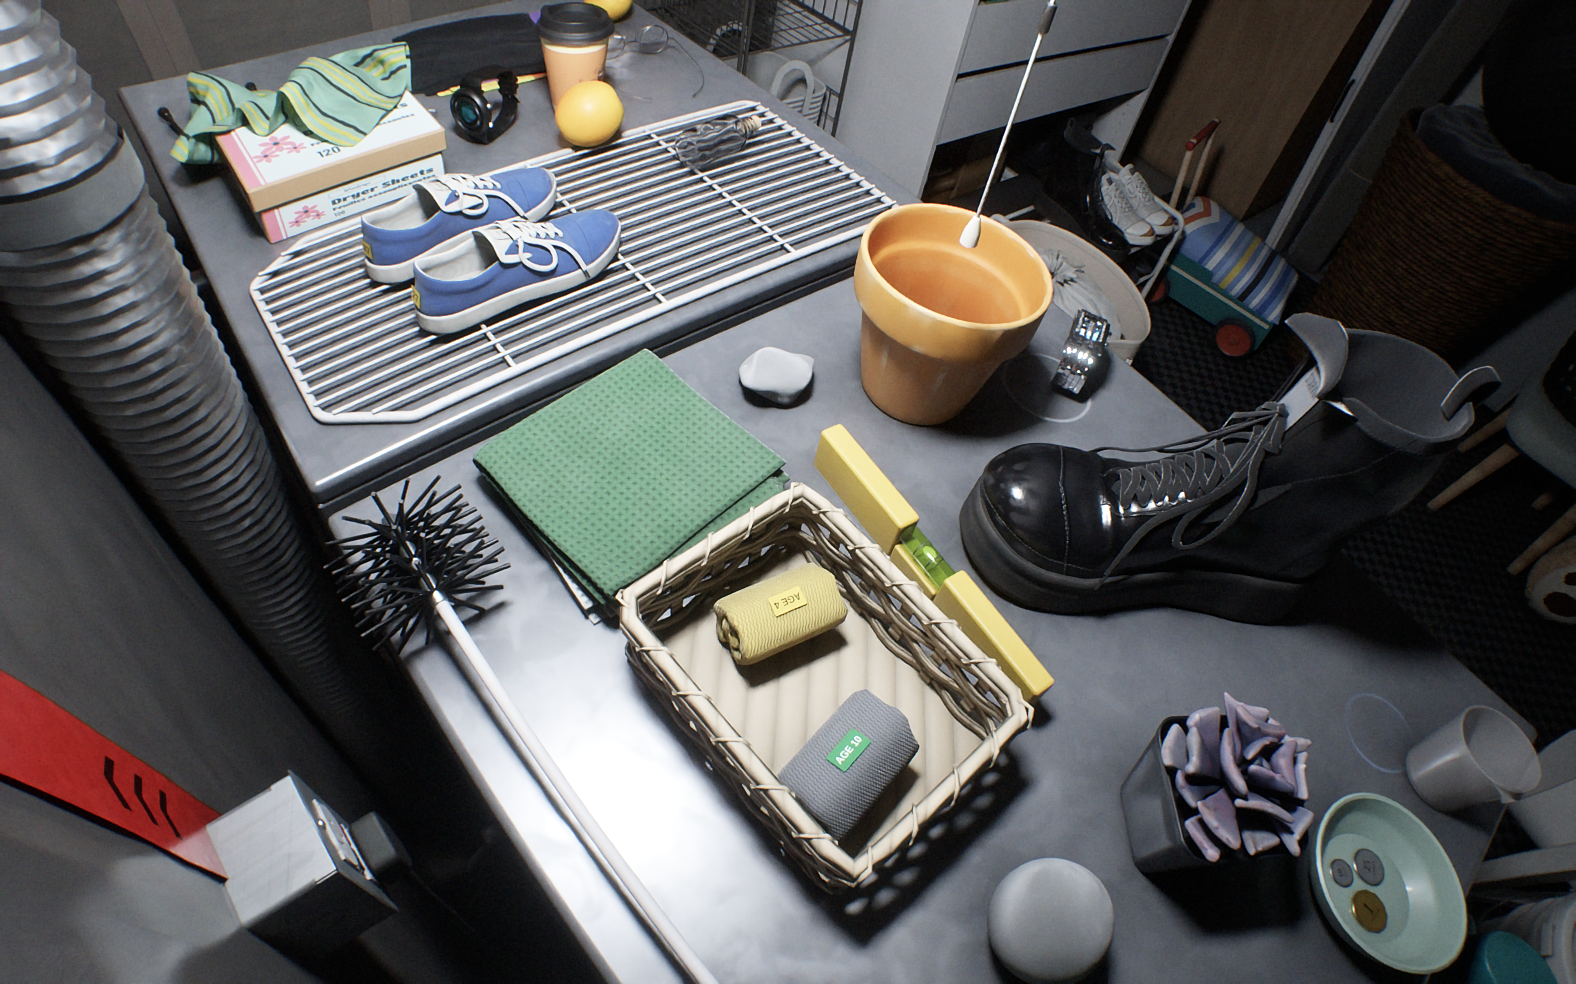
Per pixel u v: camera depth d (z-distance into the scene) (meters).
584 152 0.810
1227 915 0.463
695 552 0.483
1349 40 2.362
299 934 0.351
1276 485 0.491
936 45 1.666
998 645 0.509
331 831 0.356
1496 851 1.544
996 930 0.408
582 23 0.762
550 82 0.825
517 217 0.706
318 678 0.801
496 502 0.561
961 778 0.425
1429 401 0.478
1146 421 0.711
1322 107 2.662
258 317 0.629
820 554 0.550
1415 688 0.585
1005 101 1.878
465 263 0.643
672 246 0.751
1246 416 0.505
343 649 0.800
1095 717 0.533
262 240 0.685
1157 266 2.201
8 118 0.343
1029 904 0.398
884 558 0.500
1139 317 1.633
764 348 0.648
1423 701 0.579
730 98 0.936
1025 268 0.619
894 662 0.530
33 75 0.345
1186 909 0.463
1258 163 2.773
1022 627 0.566
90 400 0.463
